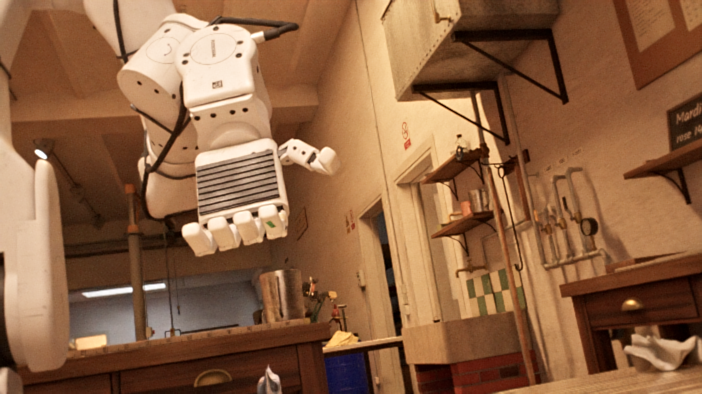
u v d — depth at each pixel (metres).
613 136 2.710
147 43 0.682
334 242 8.080
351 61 6.542
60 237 0.859
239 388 1.798
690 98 2.270
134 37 0.861
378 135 5.862
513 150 3.533
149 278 13.903
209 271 14.228
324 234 8.626
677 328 2.345
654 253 2.537
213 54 0.624
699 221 2.299
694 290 1.786
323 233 8.683
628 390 0.509
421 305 5.320
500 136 3.568
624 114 2.631
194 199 0.858
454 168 4.077
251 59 0.622
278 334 1.831
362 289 6.959
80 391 1.705
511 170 3.535
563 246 3.148
